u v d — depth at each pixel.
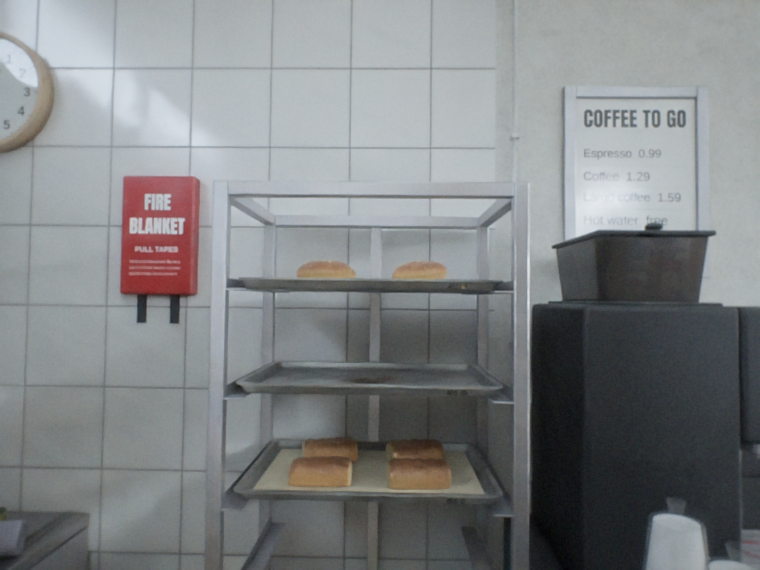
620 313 0.882
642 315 0.881
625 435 0.875
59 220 1.323
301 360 1.295
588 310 0.885
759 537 1.024
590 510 0.872
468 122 1.307
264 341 1.228
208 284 1.308
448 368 1.200
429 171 1.305
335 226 1.243
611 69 1.305
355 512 1.278
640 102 1.296
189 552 1.284
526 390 0.854
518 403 0.854
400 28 1.320
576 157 1.295
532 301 1.289
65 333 1.312
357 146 1.312
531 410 1.279
